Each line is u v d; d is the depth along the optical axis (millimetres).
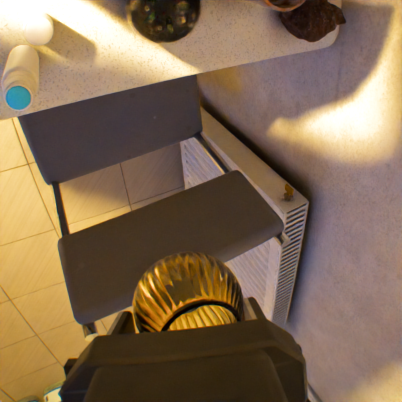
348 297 701
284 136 786
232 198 606
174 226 553
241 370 121
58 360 1553
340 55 567
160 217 568
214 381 115
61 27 320
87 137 660
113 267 483
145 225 553
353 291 680
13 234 1146
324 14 410
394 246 549
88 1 324
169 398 106
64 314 1440
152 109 713
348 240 662
